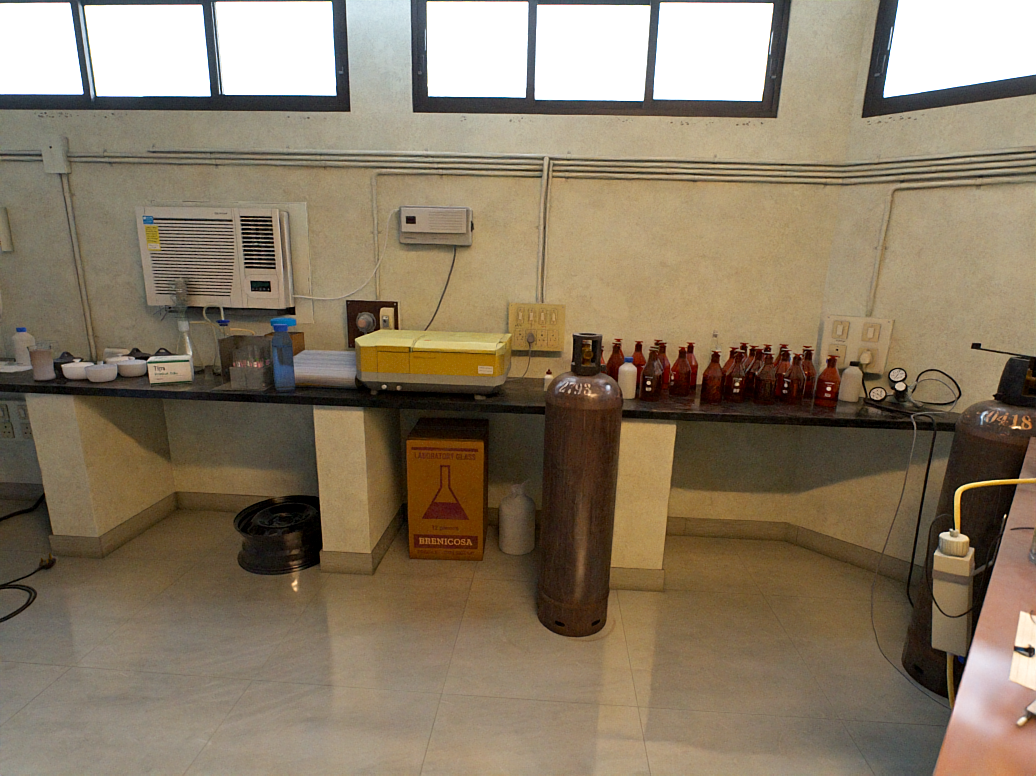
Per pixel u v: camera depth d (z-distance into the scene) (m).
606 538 1.913
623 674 1.790
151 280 2.461
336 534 2.288
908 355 2.233
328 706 1.627
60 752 1.445
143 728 1.529
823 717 1.635
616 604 2.162
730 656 1.886
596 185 2.366
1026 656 0.594
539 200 2.394
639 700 1.683
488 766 1.447
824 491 2.547
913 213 2.147
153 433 2.671
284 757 1.454
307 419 2.709
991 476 1.556
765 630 2.028
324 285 2.541
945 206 2.074
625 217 2.390
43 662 1.763
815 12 2.160
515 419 2.645
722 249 2.399
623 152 2.327
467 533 2.417
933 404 2.188
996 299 2.012
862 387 2.369
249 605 2.089
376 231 2.445
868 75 2.183
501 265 2.472
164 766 1.417
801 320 2.453
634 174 2.327
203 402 2.719
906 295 2.206
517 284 2.488
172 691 1.663
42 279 2.614
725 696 1.708
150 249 2.427
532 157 2.334
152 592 2.151
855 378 2.249
